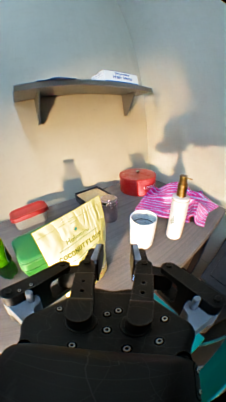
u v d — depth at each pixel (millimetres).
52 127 651
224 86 314
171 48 421
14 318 66
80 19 419
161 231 463
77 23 431
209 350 196
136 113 816
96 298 70
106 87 547
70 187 804
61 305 65
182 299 63
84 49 534
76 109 664
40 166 695
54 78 423
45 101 588
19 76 485
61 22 401
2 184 640
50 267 103
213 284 319
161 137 813
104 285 326
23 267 335
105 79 522
